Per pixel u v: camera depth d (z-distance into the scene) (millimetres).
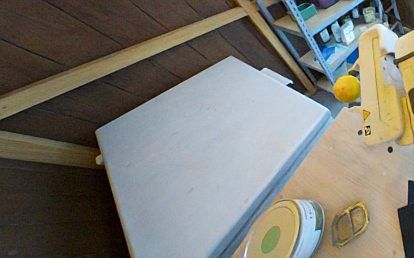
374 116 209
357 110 246
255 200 426
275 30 1189
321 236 338
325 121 637
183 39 765
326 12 1169
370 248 323
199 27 802
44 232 416
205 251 355
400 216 347
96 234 474
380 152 457
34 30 507
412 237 328
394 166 428
